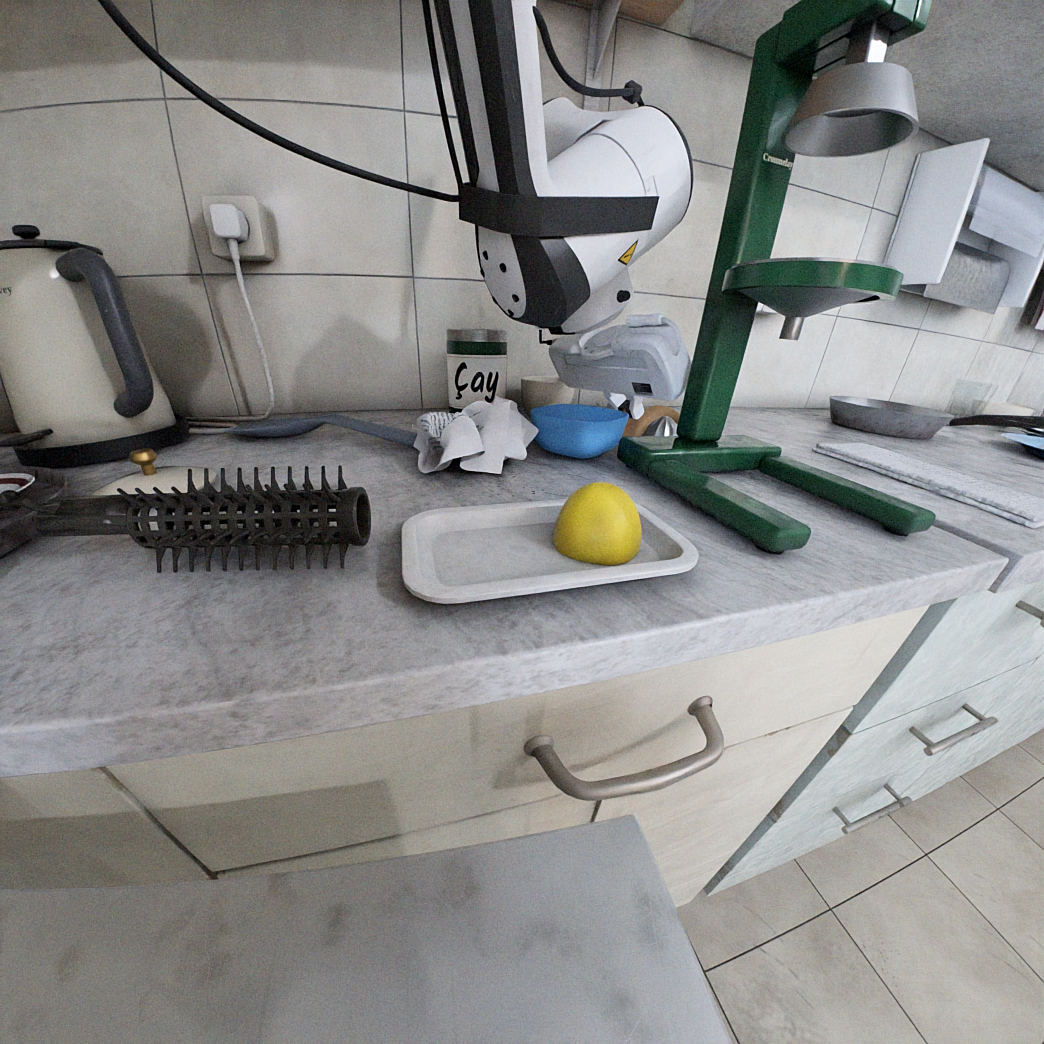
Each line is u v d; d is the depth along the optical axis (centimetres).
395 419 57.9
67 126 37.2
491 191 22.6
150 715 12.9
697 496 29.1
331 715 15.1
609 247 26.2
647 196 24.9
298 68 40.9
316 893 10.5
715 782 36.7
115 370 37.1
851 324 78.2
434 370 63.2
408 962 9.3
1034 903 68.8
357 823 24.2
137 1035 7.4
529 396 59.4
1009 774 95.7
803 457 46.6
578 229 24.1
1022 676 52.6
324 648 16.0
